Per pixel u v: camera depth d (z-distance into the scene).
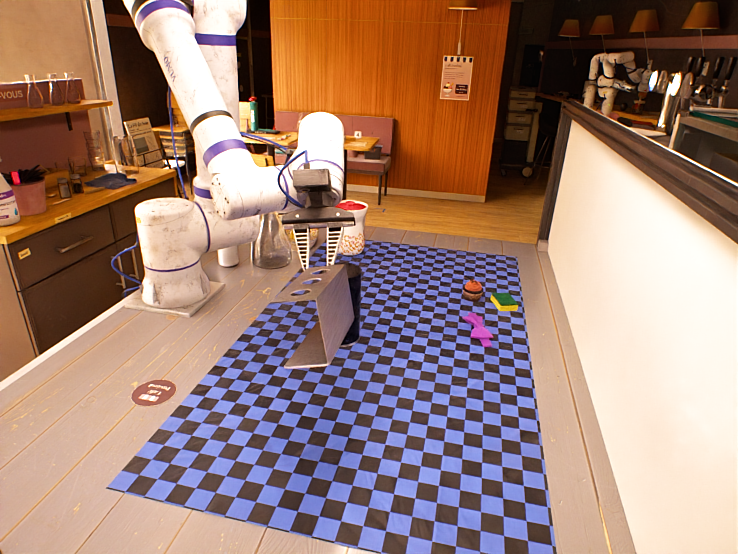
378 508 0.828
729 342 0.584
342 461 0.920
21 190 1.697
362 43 5.039
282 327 1.355
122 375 1.133
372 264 1.779
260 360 1.208
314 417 1.028
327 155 0.981
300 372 1.170
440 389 1.130
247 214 1.028
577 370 1.220
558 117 7.093
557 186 1.893
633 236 0.974
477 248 1.969
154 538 0.761
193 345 1.259
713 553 0.557
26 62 5.083
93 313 2.011
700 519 0.595
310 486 0.864
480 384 1.153
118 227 2.102
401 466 0.915
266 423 1.006
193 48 1.090
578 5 6.492
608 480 0.901
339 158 1.002
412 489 0.867
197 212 1.400
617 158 1.151
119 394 1.072
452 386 1.142
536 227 4.730
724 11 3.952
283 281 1.625
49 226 1.728
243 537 0.769
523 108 6.261
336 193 0.974
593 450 0.970
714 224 0.576
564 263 1.612
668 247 0.798
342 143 1.034
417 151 5.379
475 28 4.780
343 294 0.864
